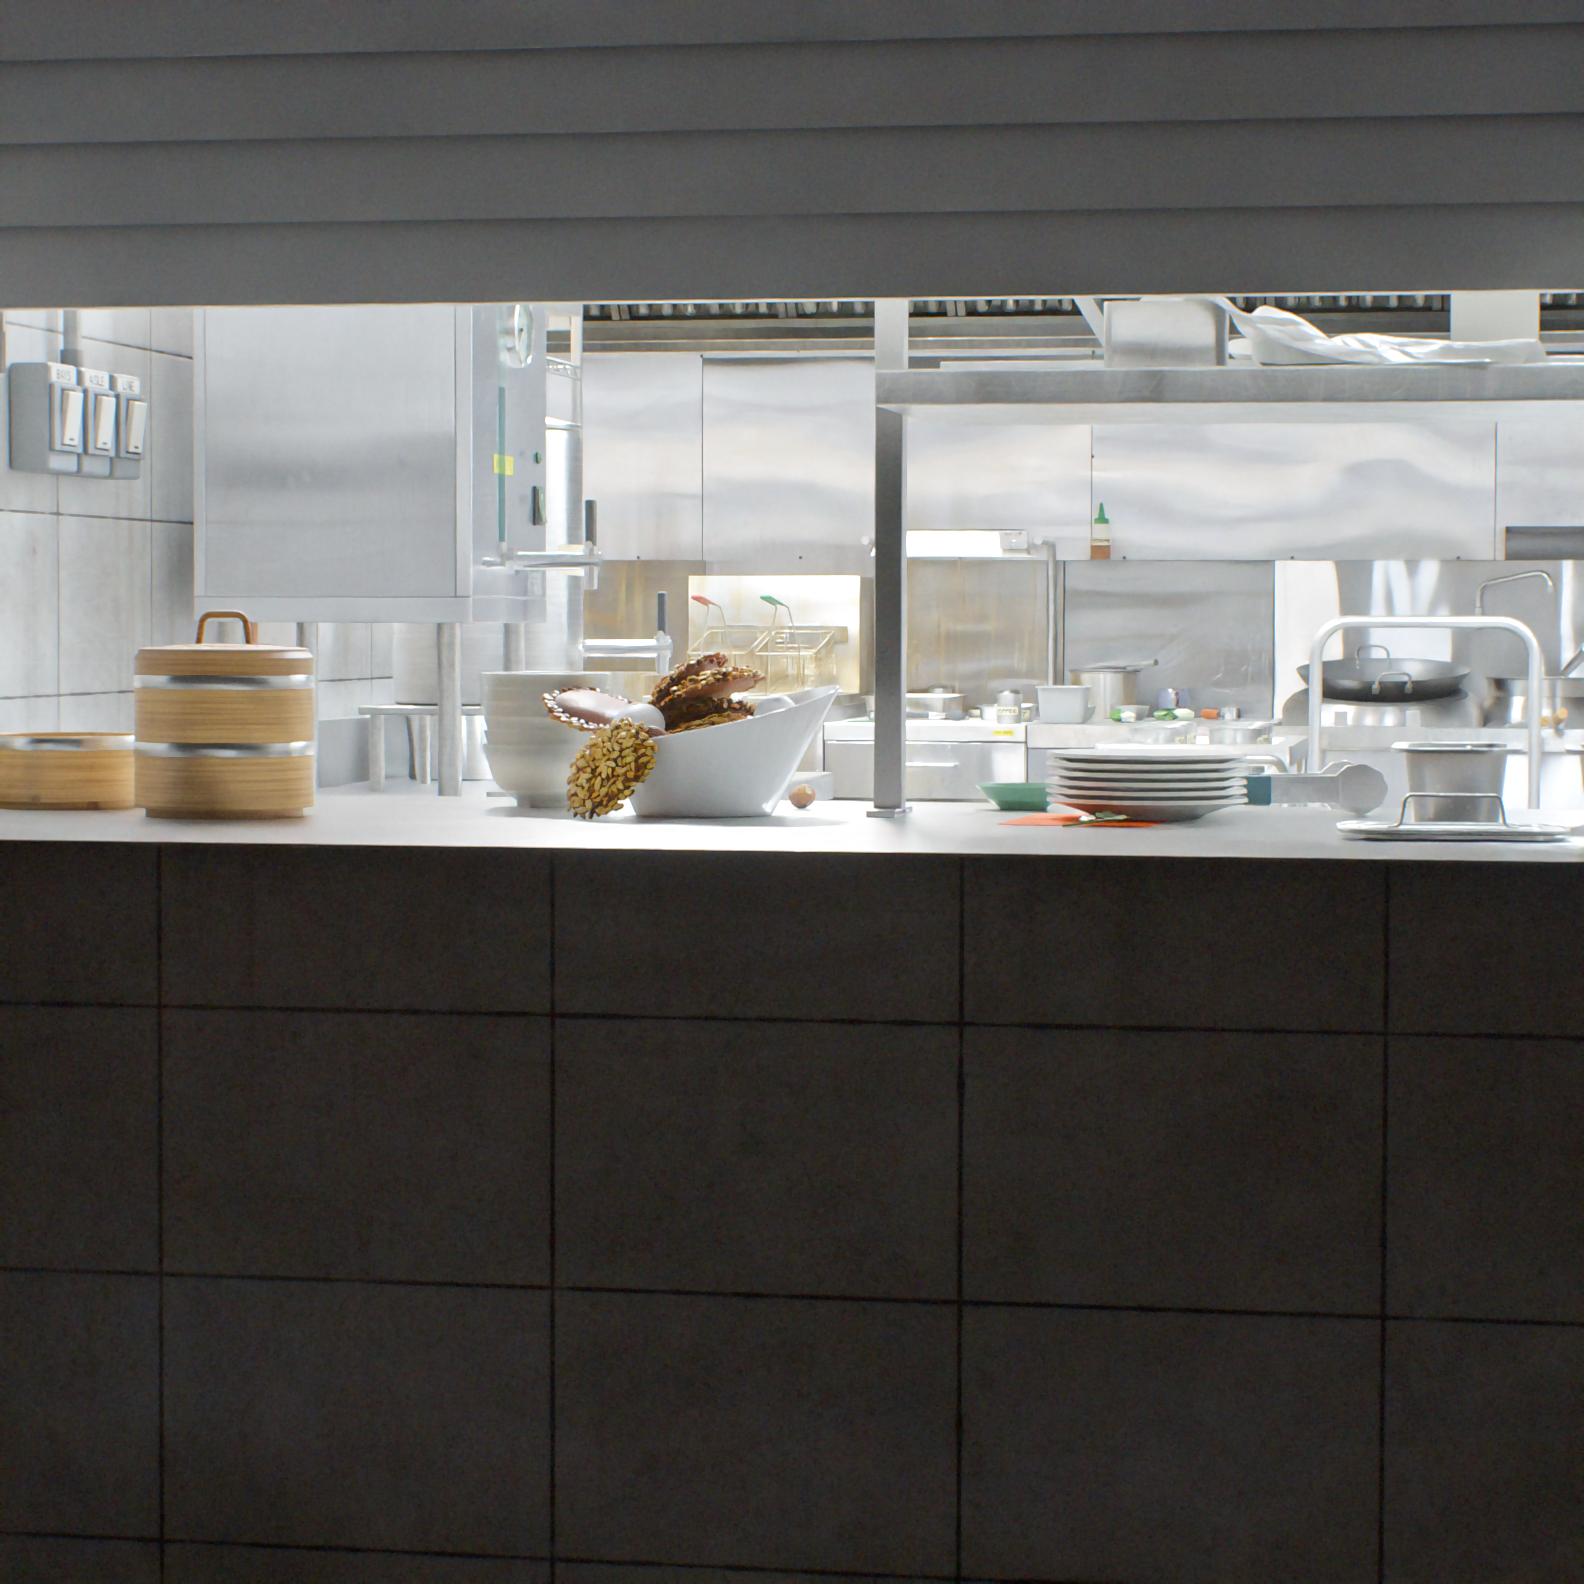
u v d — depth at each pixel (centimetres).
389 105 305.6
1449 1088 273.0
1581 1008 271.1
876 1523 281.8
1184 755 320.6
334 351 458.5
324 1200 288.4
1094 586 1120.5
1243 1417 276.7
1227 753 331.4
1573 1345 272.2
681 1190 283.4
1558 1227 272.1
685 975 282.7
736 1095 282.4
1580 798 1016.7
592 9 301.4
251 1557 290.6
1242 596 1112.8
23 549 422.2
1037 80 296.2
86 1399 292.5
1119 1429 278.3
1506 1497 273.5
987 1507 280.3
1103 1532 278.8
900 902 279.6
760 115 300.2
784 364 1145.9
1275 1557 276.7
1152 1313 277.5
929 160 298.9
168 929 289.7
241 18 306.5
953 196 298.7
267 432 460.4
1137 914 276.5
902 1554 281.6
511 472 473.9
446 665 459.3
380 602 458.7
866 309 1125.9
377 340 457.4
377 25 304.6
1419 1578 274.9
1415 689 1044.3
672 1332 284.0
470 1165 286.3
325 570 459.8
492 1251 286.2
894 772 333.7
